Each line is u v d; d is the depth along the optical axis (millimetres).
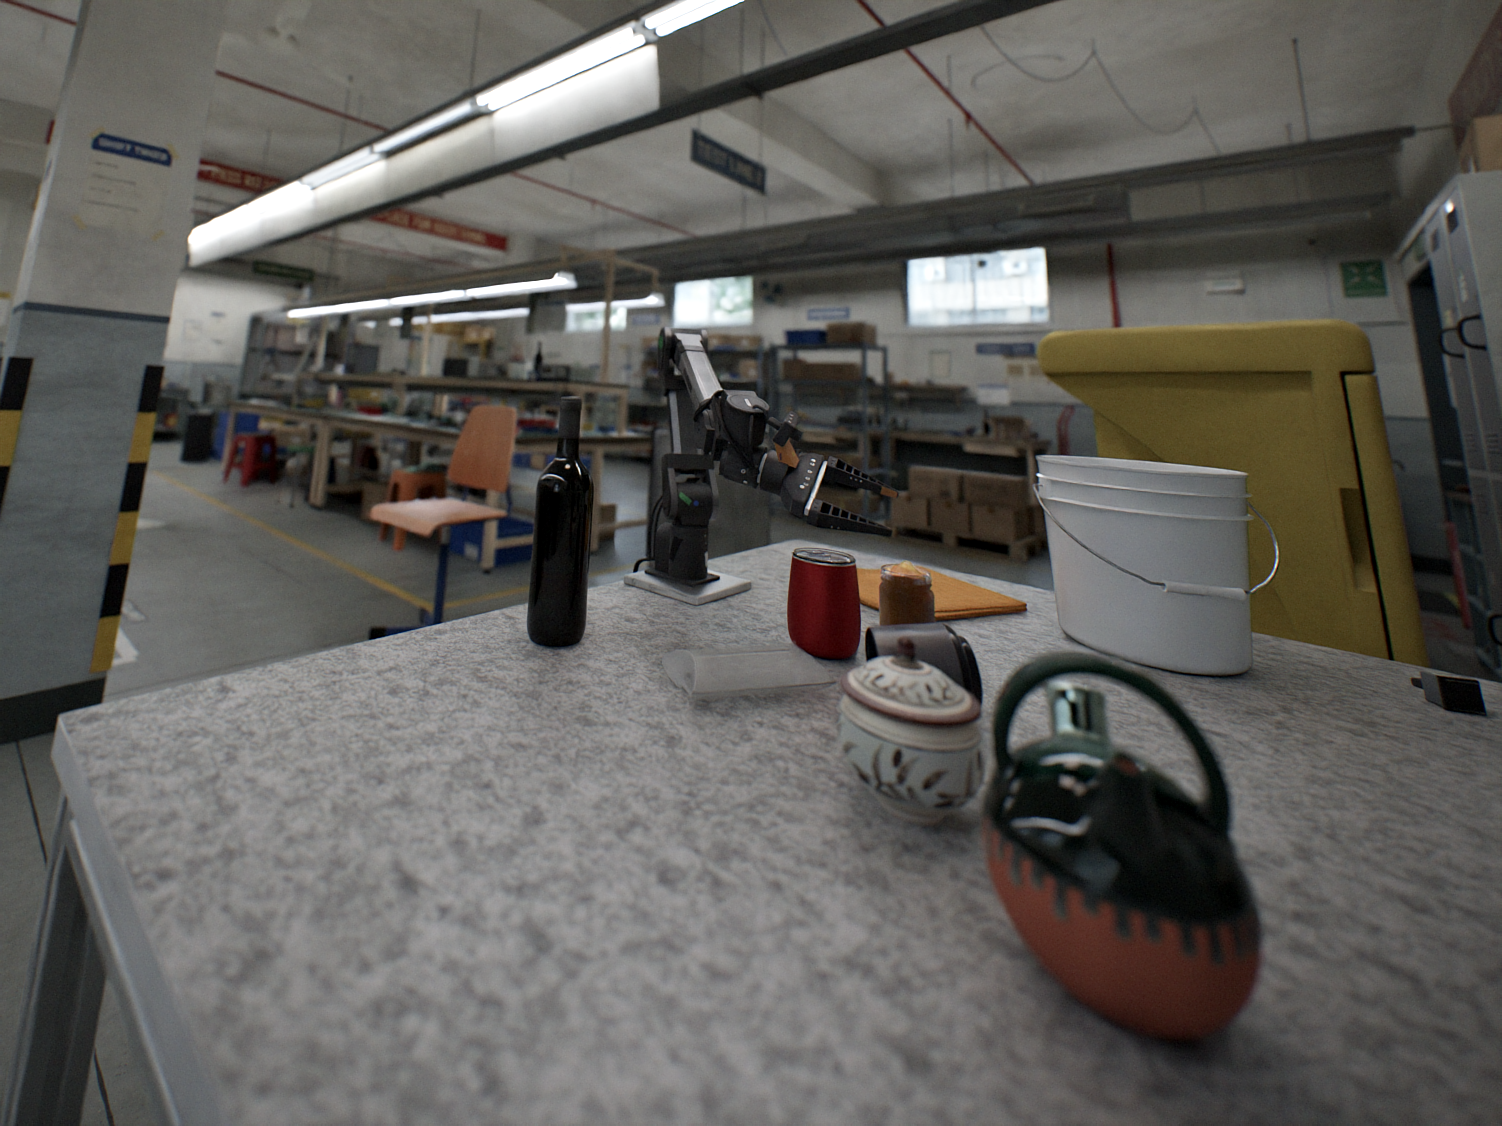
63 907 535
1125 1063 319
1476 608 3105
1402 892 449
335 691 656
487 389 5041
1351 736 678
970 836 484
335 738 570
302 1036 310
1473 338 1986
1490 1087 317
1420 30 3880
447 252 11822
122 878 406
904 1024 333
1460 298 2062
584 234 9938
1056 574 957
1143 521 856
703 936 380
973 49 4339
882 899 417
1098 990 328
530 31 3763
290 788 497
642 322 11323
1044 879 346
